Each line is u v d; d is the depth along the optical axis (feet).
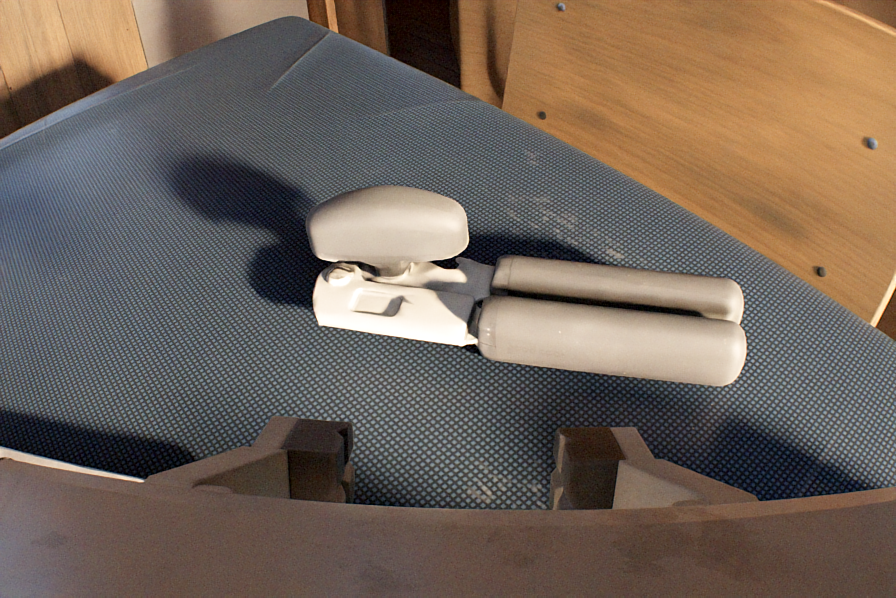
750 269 1.048
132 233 1.225
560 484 0.387
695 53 1.467
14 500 0.209
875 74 1.135
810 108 1.284
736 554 0.198
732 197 1.519
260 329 1.021
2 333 1.039
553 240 1.136
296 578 0.189
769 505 0.232
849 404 0.839
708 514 0.228
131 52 5.359
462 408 0.897
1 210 1.335
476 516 0.234
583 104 1.788
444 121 1.437
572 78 1.787
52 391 0.939
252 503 0.234
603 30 1.650
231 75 1.719
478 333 0.904
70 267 1.162
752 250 1.087
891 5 2.912
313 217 0.938
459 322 0.919
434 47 7.848
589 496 0.350
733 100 1.432
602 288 0.910
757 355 0.923
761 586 0.179
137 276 1.130
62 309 1.077
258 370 0.961
